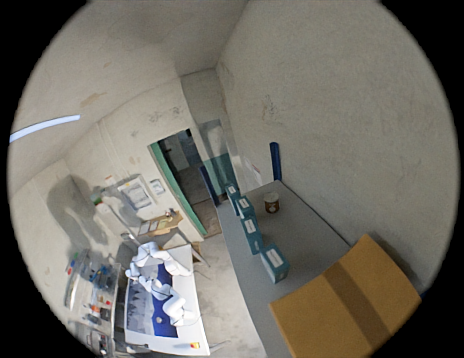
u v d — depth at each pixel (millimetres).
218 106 1435
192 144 7192
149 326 506
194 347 365
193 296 898
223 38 585
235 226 593
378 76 98
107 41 158
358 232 285
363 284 103
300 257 374
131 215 1706
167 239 2130
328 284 148
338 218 385
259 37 365
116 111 1054
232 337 764
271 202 560
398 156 125
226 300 1298
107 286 768
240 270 398
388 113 119
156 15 183
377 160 190
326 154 377
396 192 141
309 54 237
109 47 202
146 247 875
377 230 203
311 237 426
